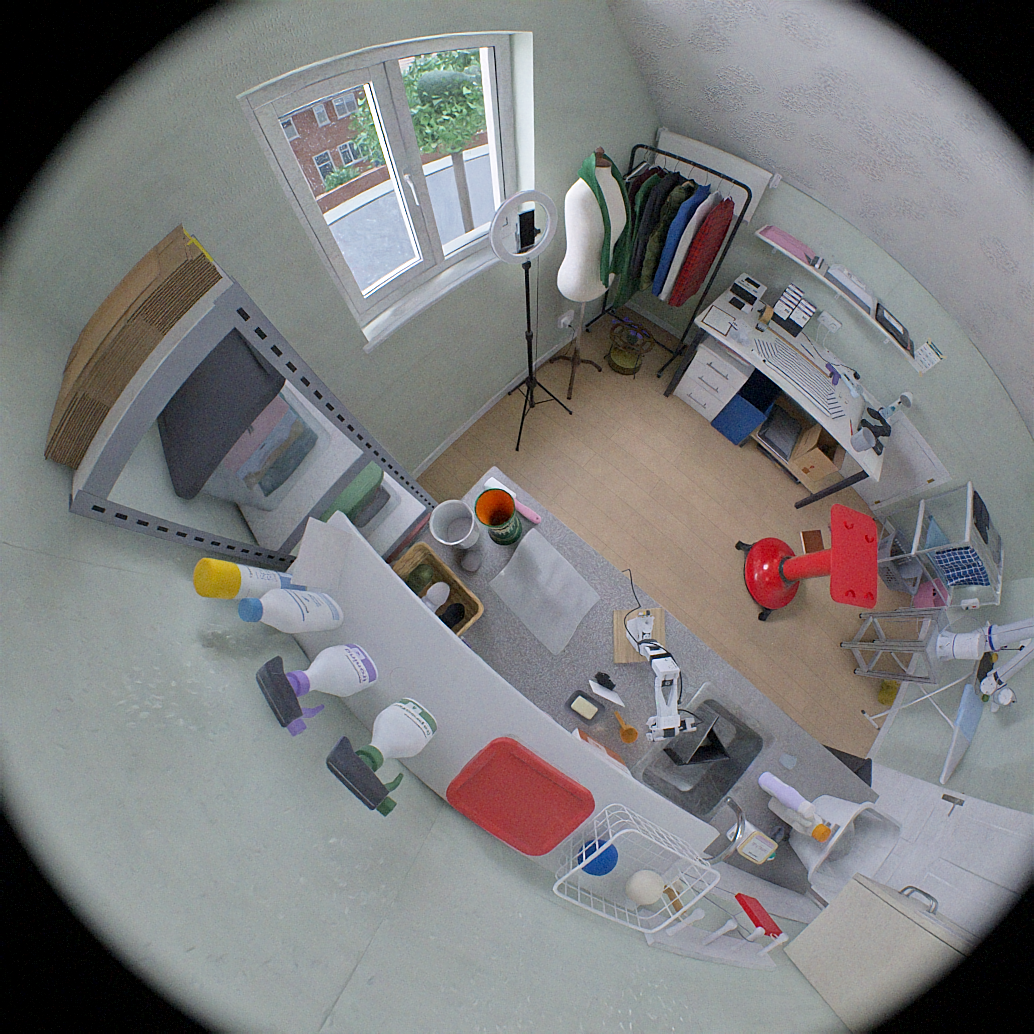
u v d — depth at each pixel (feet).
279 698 0.839
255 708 0.944
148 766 0.361
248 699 0.948
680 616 6.049
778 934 0.803
